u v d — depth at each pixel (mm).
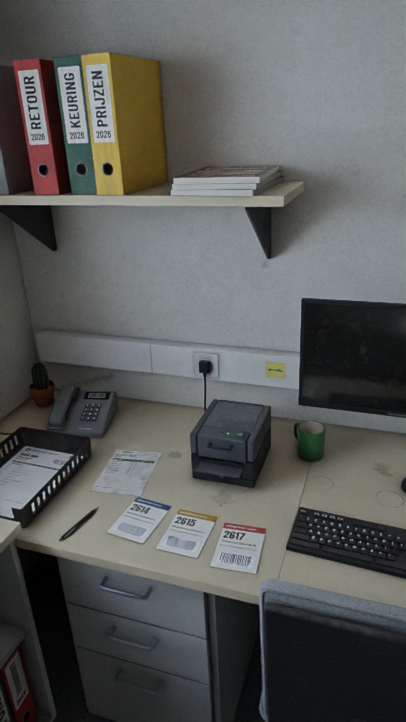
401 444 1655
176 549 1290
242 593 1172
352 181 1471
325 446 1663
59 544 1326
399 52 1322
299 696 1061
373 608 931
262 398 1832
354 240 1531
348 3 1315
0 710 1422
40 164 1425
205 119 1531
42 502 1438
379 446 1650
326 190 1502
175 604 1303
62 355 1972
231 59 1448
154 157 1525
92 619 1433
